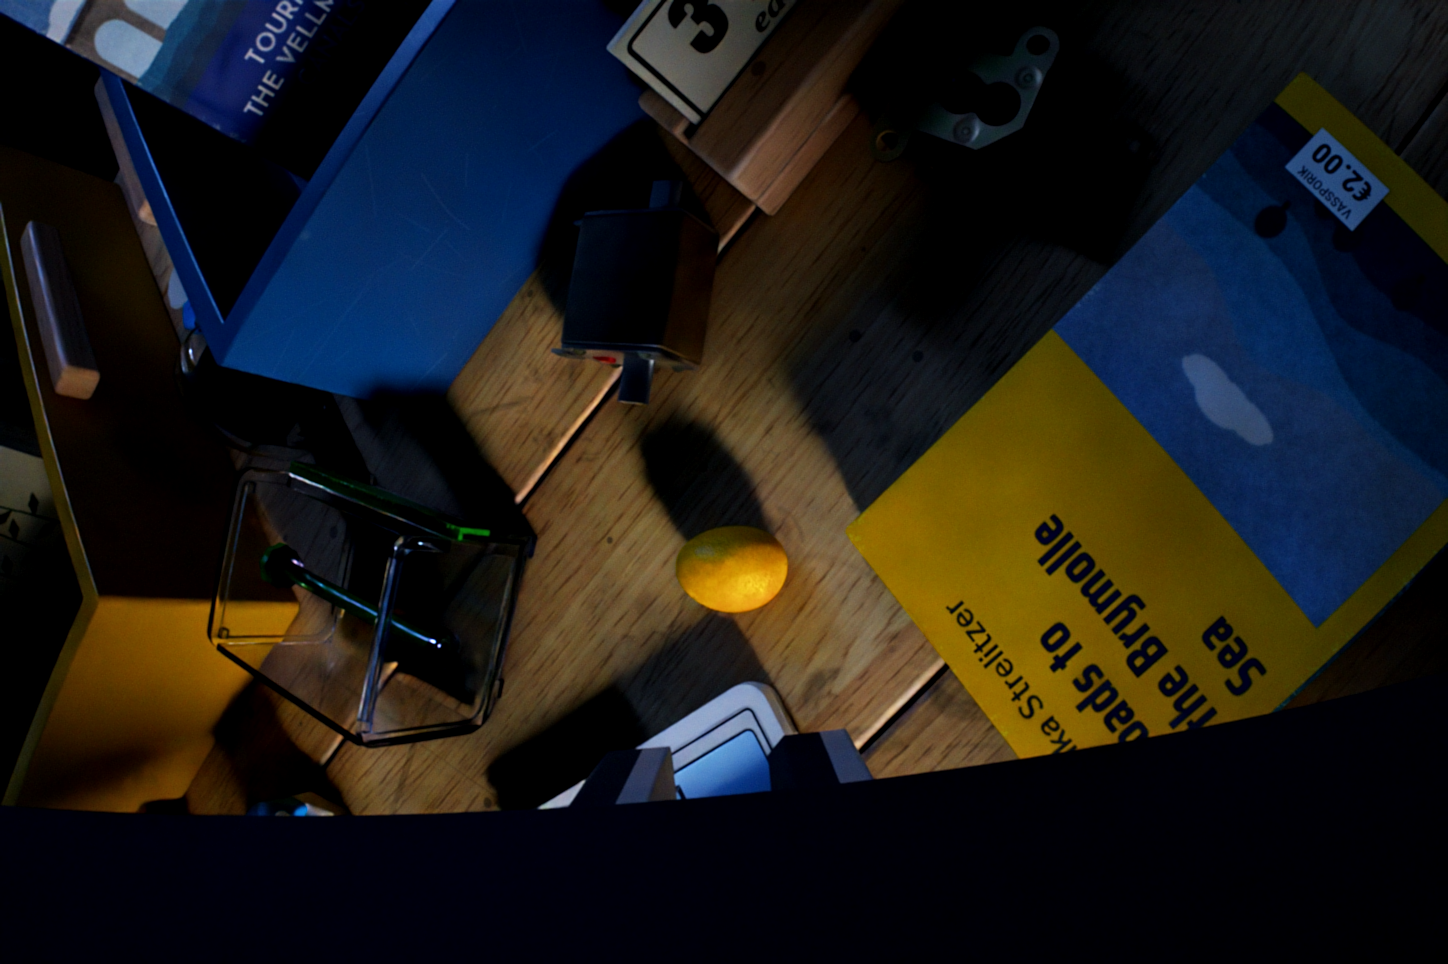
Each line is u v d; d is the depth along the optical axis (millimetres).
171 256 331
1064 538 246
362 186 294
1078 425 248
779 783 86
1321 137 222
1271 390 224
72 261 480
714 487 331
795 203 329
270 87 376
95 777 401
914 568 265
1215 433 230
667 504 339
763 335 329
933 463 265
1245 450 226
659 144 360
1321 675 234
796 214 328
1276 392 224
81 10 310
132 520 380
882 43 300
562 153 344
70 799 397
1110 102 279
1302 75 225
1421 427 205
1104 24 282
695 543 304
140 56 336
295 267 298
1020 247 289
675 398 342
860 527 273
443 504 390
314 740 416
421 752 382
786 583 314
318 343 328
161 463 423
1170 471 235
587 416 362
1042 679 245
